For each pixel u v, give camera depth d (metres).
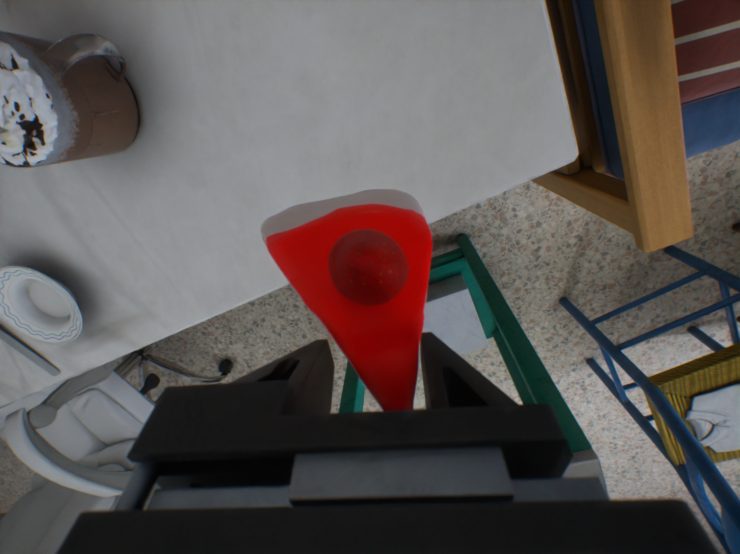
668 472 1.590
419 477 0.061
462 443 0.063
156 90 0.295
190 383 1.572
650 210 0.509
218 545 0.055
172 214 0.345
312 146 0.305
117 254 0.371
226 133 0.306
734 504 0.597
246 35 0.272
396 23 0.261
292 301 1.329
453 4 0.253
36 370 0.461
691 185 1.033
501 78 0.271
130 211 0.347
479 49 0.264
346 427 0.068
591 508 0.053
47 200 0.349
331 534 0.054
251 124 0.301
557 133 0.286
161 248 0.363
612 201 0.585
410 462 0.064
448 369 0.108
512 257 1.179
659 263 1.149
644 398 1.408
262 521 0.057
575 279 1.198
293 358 0.109
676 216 0.510
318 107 0.291
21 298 0.393
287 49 0.274
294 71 0.280
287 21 0.266
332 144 0.303
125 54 0.284
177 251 0.363
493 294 0.777
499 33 0.259
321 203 0.147
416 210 0.131
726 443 0.873
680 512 0.051
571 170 0.734
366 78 0.279
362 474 0.063
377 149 0.302
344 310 0.112
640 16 0.410
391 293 0.092
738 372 0.784
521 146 0.292
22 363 0.457
